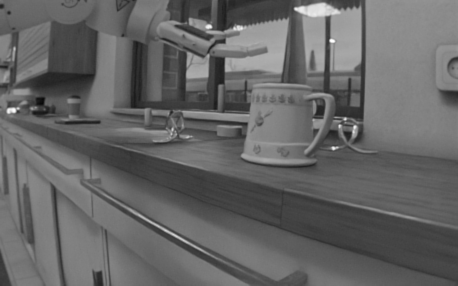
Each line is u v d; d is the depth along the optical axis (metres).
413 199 0.249
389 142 0.601
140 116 1.314
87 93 1.781
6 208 2.716
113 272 0.697
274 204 0.297
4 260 1.760
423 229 0.199
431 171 0.382
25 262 1.786
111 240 0.687
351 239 0.241
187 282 0.435
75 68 1.592
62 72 1.547
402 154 0.553
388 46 0.589
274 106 0.396
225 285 0.377
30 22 0.408
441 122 0.523
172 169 0.417
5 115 1.923
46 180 1.147
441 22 0.506
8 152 2.160
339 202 0.249
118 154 0.537
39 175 1.248
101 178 0.642
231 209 0.340
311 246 0.287
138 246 0.537
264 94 0.402
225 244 0.373
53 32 1.484
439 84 0.505
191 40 0.469
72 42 1.561
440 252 0.189
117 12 0.465
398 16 0.567
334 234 0.252
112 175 0.599
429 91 0.537
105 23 0.468
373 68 0.617
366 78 0.630
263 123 0.404
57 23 1.491
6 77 4.326
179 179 0.406
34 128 1.099
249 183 0.319
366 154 0.537
